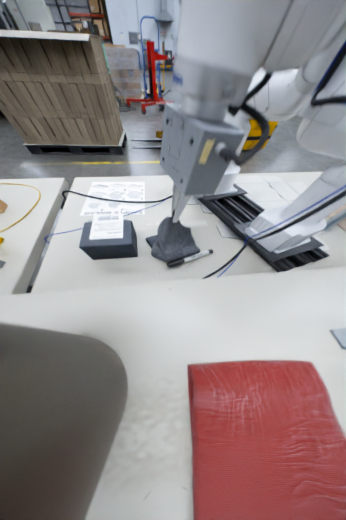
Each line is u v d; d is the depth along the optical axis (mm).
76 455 64
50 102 1943
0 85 1790
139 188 596
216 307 235
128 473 141
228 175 461
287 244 350
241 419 160
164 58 3610
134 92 4678
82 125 2177
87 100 1942
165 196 570
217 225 481
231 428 156
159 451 149
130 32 10002
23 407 51
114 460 146
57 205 550
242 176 672
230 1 97
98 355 138
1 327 77
